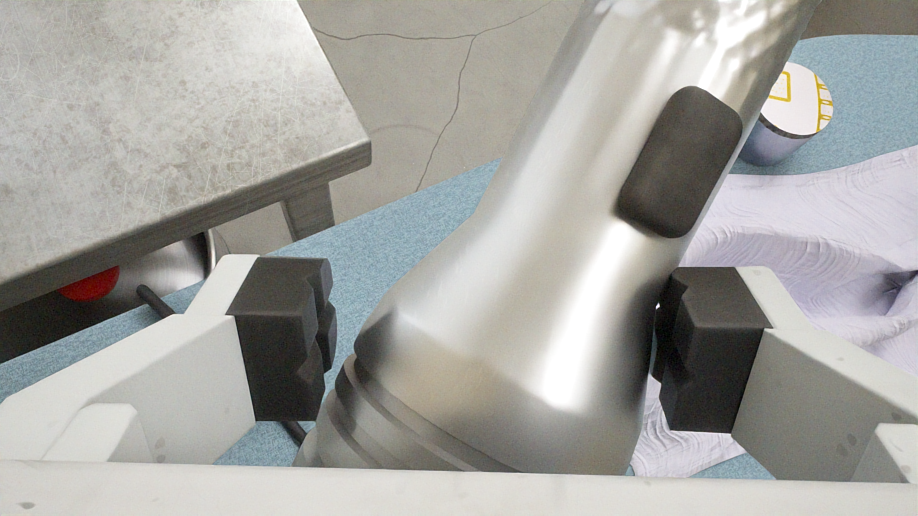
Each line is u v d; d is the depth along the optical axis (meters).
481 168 0.477
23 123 0.442
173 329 0.077
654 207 0.080
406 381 0.081
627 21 0.084
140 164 0.443
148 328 0.077
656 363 0.097
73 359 0.398
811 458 0.078
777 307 0.083
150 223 0.432
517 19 1.614
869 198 0.504
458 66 1.548
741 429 0.087
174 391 0.075
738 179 0.493
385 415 0.082
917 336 0.473
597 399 0.081
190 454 0.080
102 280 0.903
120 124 0.451
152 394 0.072
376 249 0.445
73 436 0.061
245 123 0.463
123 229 0.427
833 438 0.074
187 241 0.984
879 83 0.547
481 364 0.079
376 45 1.539
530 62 1.577
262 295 0.084
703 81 0.082
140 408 0.072
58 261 0.417
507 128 1.510
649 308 0.089
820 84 0.476
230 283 0.086
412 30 1.565
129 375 0.069
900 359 0.461
